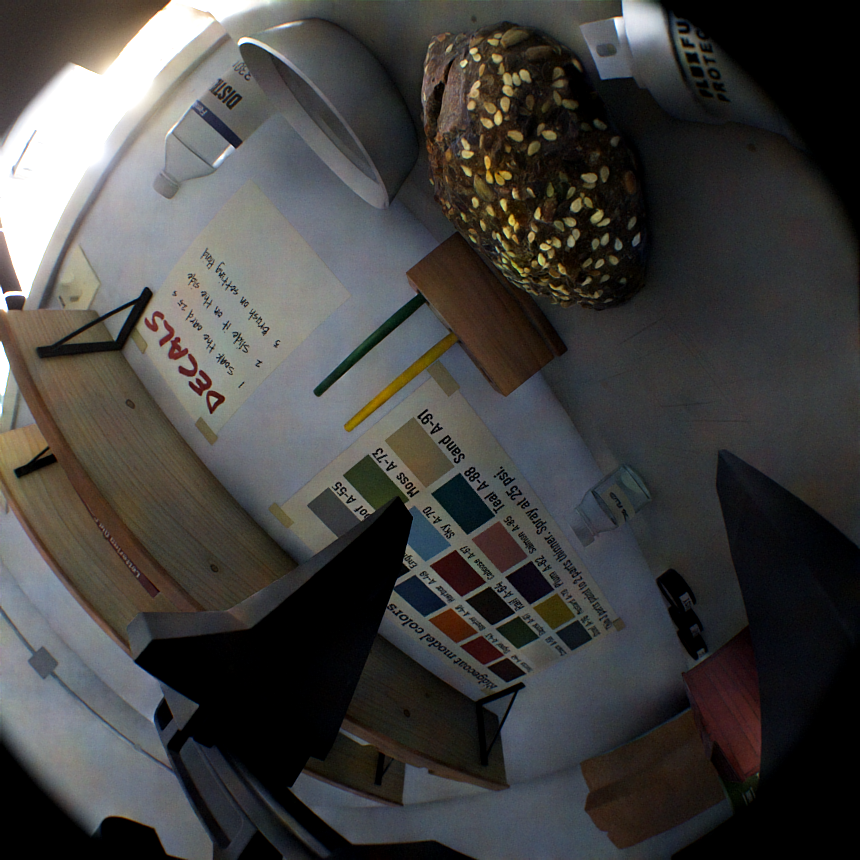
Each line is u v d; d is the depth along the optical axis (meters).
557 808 0.545
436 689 0.458
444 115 0.064
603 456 0.295
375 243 0.303
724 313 0.063
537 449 0.356
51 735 0.439
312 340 0.339
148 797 0.566
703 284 0.064
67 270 0.316
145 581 0.272
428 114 0.069
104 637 0.631
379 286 0.317
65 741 0.473
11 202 0.535
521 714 0.531
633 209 0.059
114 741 0.649
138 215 0.297
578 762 0.640
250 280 0.320
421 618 0.444
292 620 0.064
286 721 0.058
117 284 0.328
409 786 0.731
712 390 0.088
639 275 0.077
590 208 0.062
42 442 0.355
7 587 0.638
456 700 0.473
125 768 0.595
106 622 0.311
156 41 1.051
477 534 0.392
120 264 0.319
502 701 0.514
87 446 0.245
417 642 0.462
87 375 0.282
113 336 0.352
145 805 0.526
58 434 0.215
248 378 0.356
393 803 0.425
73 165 2.670
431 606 0.435
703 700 0.082
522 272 0.098
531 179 0.063
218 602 0.284
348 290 0.320
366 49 0.084
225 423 0.375
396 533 0.092
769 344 0.052
